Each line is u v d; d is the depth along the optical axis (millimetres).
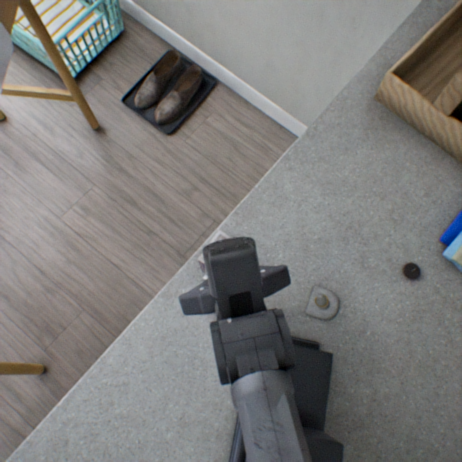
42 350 1559
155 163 1794
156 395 659
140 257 1669
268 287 552
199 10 1656
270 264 724
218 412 652
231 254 421
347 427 648
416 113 776
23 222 1708
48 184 1759
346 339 687
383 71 846
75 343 1567
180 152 1812
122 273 1648
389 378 670
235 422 648
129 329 689
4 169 1777
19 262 1658
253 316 398
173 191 1756
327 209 756
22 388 1520
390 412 655
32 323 1588
